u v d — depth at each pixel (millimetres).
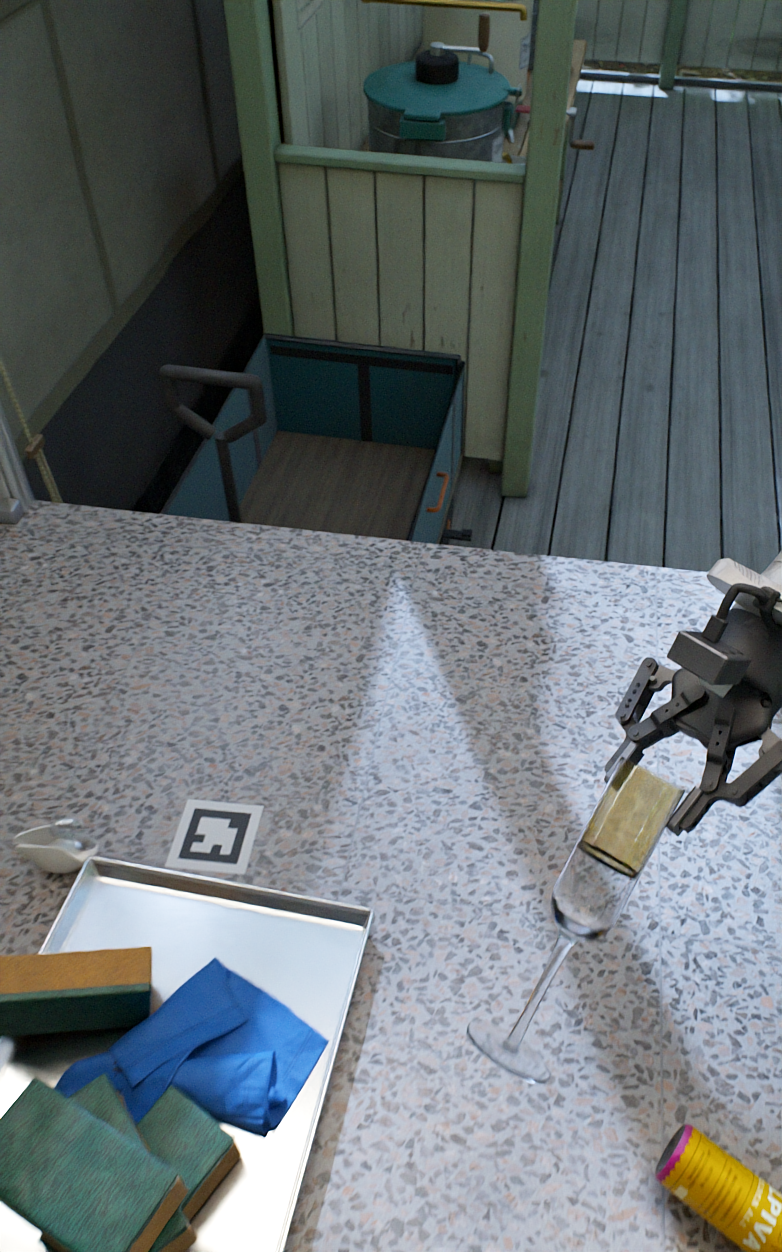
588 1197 910
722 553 2673
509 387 2572
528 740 1264
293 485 2461
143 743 1255
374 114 2395
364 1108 960
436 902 1108
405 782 1217
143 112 2362
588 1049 1001
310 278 2487
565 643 1381
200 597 1435
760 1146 942
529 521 2740
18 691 1311
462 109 2313
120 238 2320
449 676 1336
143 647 1367
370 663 1351
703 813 776
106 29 2155
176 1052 965
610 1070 987
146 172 2405
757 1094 974
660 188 4219
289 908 1094
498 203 2279
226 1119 942
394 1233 889
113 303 2328
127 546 1508
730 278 3691
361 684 1325
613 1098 969
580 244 3869
